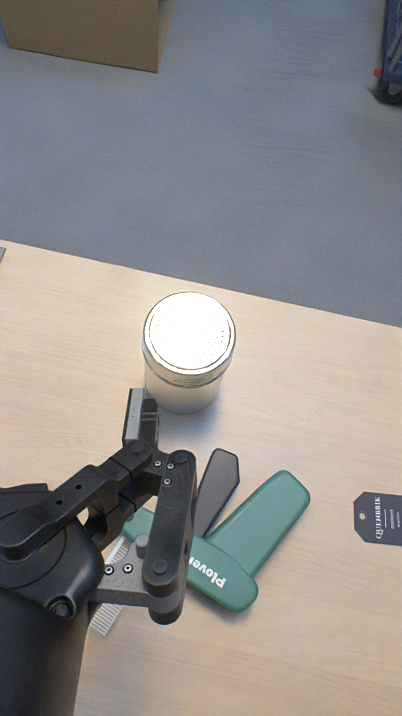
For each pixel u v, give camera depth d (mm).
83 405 448
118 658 379
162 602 171
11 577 171
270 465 440
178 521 185
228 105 1813
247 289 1538
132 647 382
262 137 1768
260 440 448
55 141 1697
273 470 439
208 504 403
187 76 1852
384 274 1594
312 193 1693
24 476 422
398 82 1725
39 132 1707
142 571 170
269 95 1846
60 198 1613
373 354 487
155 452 220
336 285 1566
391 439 457
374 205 1693
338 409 464
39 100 1759
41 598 164
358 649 392
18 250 502
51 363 461
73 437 437
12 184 1620
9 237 1547
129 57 1799
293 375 473
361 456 449
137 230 1589
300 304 1532
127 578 176
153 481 214
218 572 381
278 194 1681
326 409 463
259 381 469
